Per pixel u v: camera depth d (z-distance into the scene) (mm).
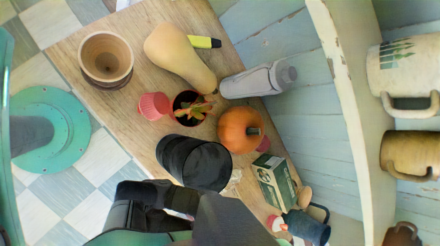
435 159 184
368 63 198
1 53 284
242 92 456
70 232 1028
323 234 631
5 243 286
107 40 309
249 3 418
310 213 821
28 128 577
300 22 364
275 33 427
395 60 169
